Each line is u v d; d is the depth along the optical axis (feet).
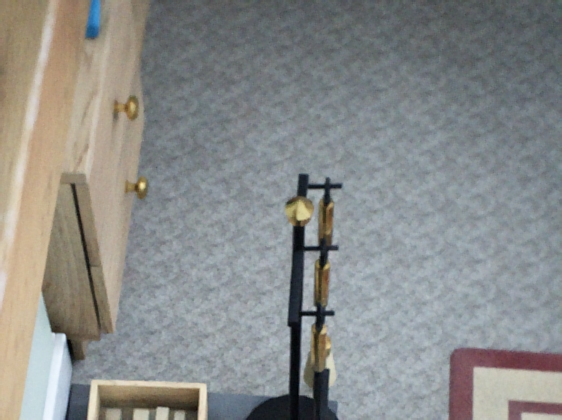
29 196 3.457
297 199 5.443
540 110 8.103
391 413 7.301
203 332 7.545
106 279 6.879
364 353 7.456
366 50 8.333
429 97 8.167
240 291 7.645
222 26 8.449
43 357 6.860
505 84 8.192
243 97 8.210
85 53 6.411
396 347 7.465
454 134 8.047
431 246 7.727
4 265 3.282
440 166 7.954
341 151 8.020
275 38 8.395
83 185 6.211
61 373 7.088
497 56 8.284
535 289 7.588
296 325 5.547
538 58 8.270
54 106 3.680
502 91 8.170
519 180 7.896
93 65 6.378
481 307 7.551
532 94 8.155
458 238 7.743
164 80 8.285
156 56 8.366
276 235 7.791
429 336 7.486
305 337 7.510
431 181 7.911
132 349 7.516
